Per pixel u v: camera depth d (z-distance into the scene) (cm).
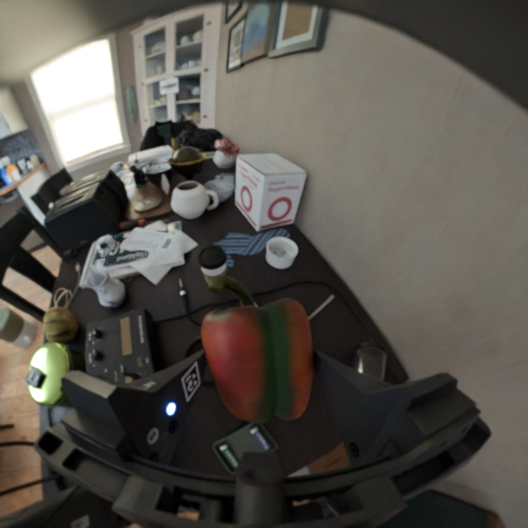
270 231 60.9
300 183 52.9
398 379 31.8
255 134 75.0
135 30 56.0
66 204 39.3
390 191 31.5
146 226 56.4
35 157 83.2
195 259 49.5
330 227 52.6
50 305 30.8
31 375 13.8
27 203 83.8
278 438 24.7
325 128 40.1
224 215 64.5
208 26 58.9
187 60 108.2
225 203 70.0
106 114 112.8
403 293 35.0
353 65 23.0
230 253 51.8
